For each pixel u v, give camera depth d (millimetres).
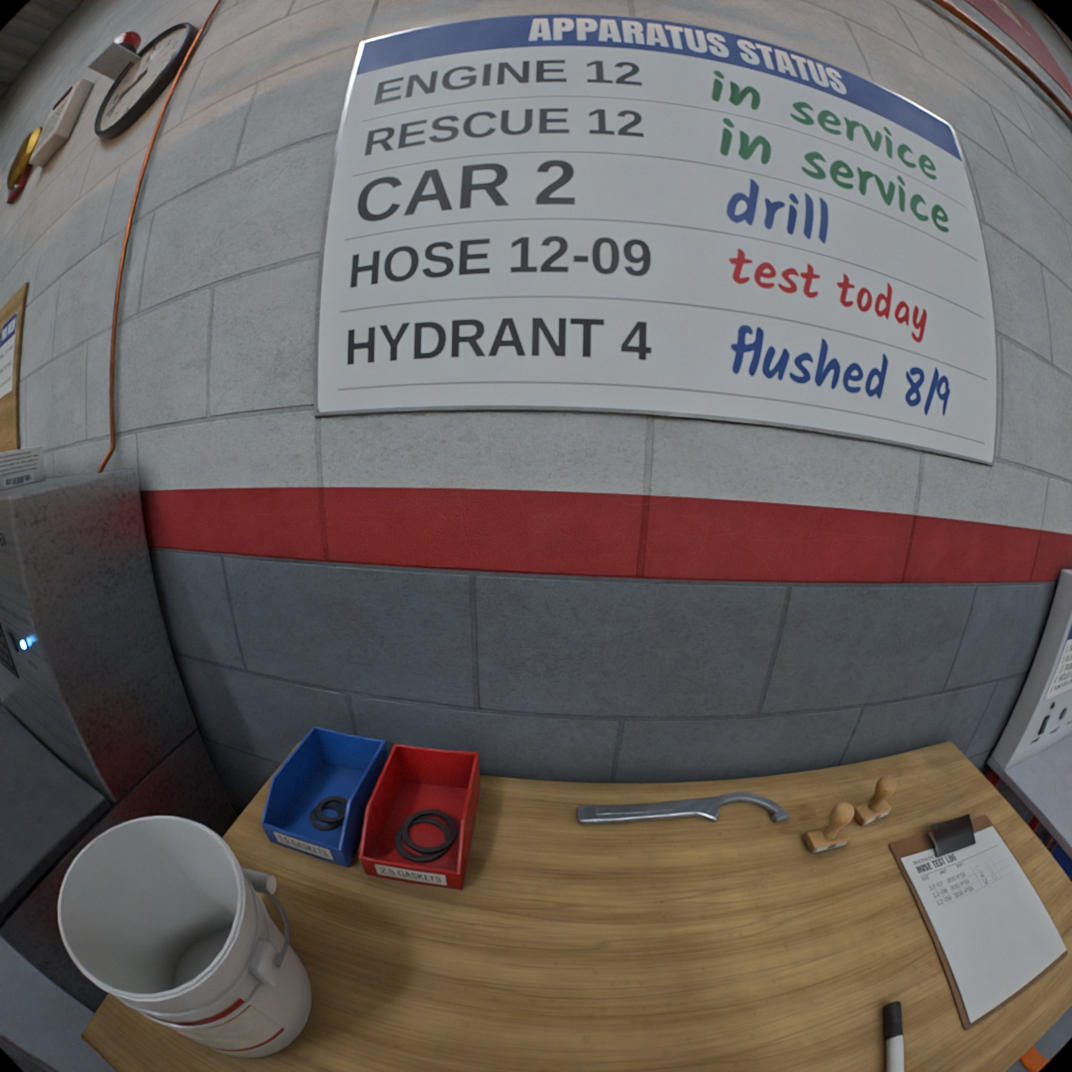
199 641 593
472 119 366
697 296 406
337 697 583
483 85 350
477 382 452
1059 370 329
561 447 467
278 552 532
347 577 530
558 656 530
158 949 179
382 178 395
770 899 338
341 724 596
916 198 317
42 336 480
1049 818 280
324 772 541
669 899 365
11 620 320
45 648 320
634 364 433
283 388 475
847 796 465
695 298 407
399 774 533
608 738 556
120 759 422
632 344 427
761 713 528
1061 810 272
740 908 336
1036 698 422
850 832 400
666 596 498
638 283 409
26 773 314
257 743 637
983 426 387
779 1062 141
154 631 542
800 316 396
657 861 421
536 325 431
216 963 132
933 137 269
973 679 486
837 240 362
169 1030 112
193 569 557
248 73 336
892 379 398
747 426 440
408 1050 189
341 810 471
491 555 504
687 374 430
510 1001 253
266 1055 138
